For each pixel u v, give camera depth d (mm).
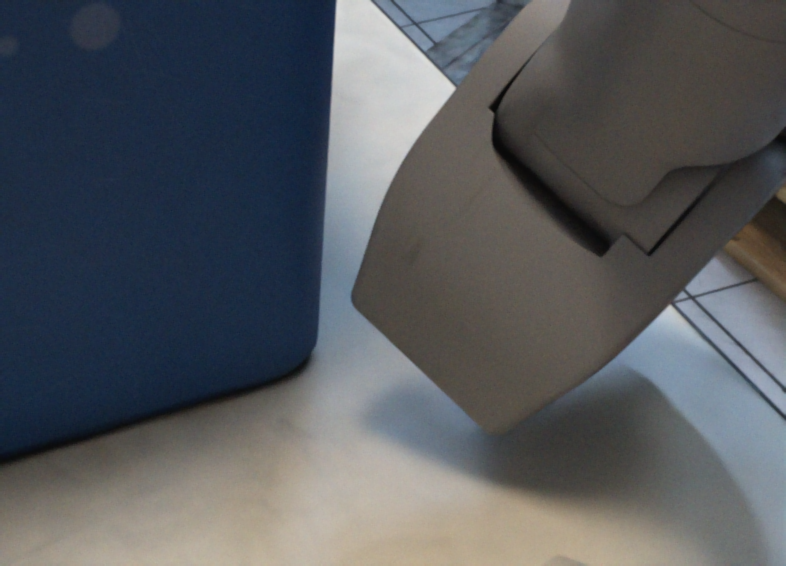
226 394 661
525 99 552
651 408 647
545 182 571
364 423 648
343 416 651
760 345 2265
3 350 613
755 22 467
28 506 621
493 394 594
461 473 624
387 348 682
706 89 496
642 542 593
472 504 611
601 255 564
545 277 568
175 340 638
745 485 612
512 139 567
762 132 521
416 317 597
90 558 599
